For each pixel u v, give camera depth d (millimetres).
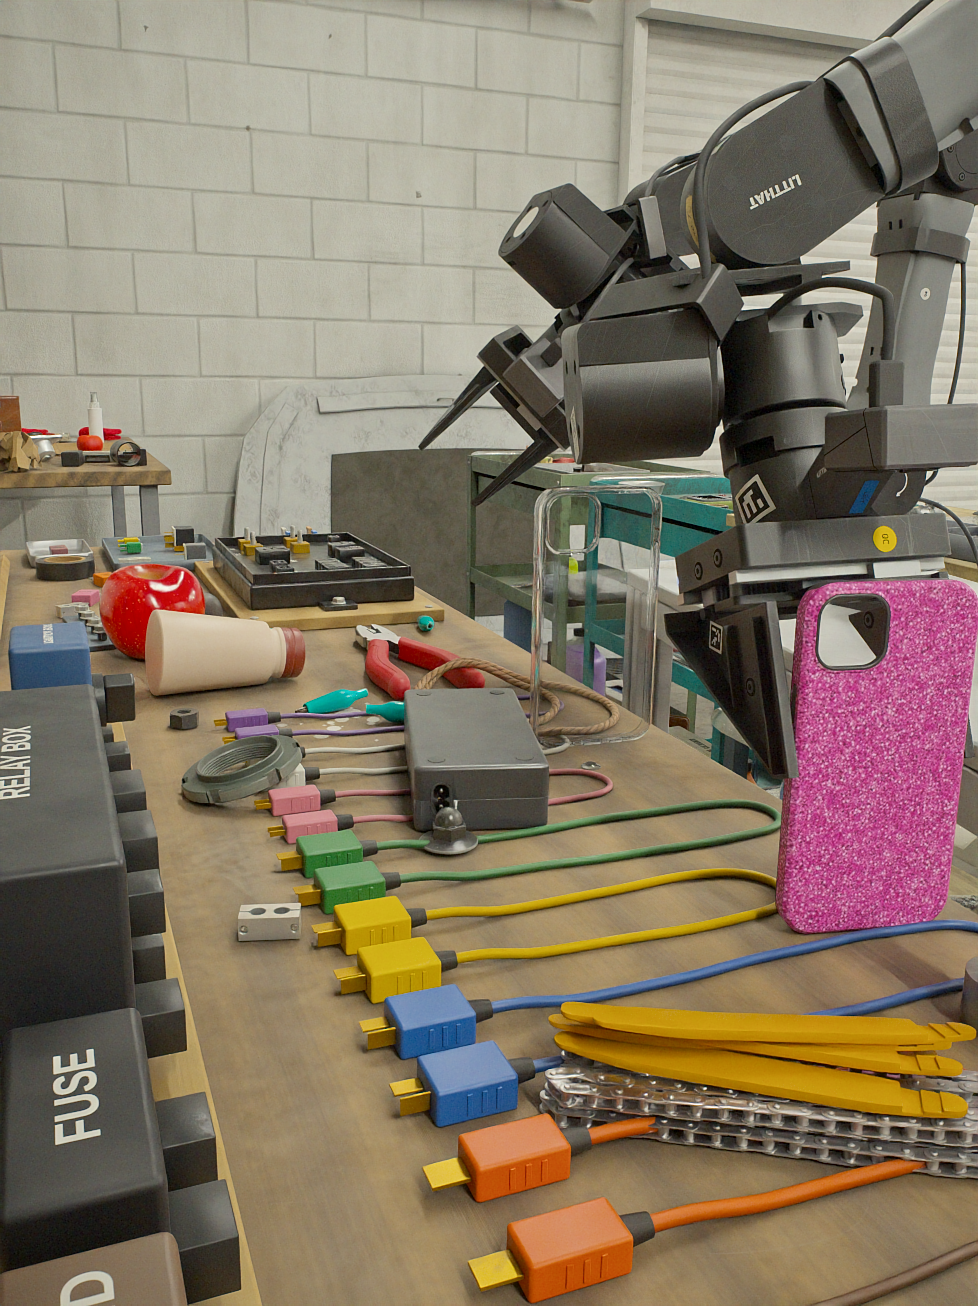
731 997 428
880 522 478
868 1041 354
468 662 827
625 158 4227
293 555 1203
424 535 4153
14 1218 224
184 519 3988
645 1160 339
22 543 3810
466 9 3944
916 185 897
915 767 465
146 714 765
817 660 446
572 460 3411
